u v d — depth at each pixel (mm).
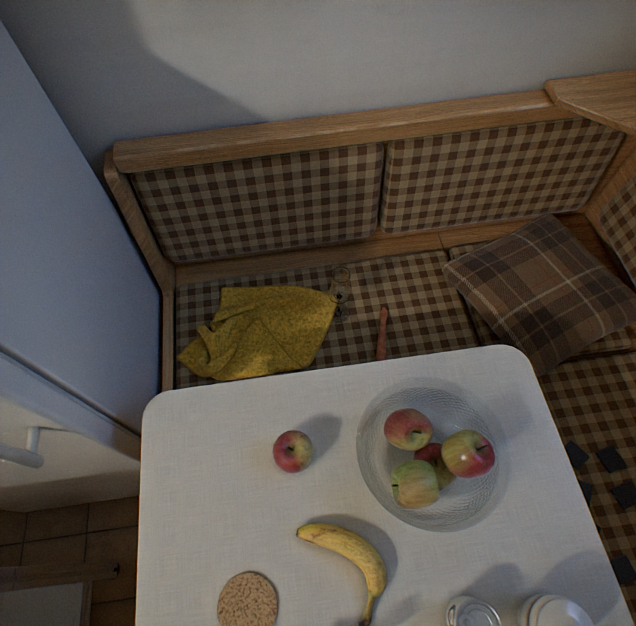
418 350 1208
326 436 825
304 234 1251
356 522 757
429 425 745
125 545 1432
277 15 816
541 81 1014
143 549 751
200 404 862
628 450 1070
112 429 901
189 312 1288
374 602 695
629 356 1178
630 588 943
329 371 883
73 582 1137
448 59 937
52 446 826
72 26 787
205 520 767
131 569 1400
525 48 937
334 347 1221
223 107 966
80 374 801
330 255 1406
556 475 780
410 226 1278
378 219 1300
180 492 790
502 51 937
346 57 903
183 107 953
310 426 835
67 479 1092
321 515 764
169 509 778
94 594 1373
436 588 709
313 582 720
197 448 824
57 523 1470
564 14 884
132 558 1414
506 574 715
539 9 869
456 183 1173
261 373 1176
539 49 944
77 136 981
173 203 1111
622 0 875
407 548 737
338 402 854
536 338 1097
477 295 1179
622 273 1317
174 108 953
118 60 849
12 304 632
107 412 897
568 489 769
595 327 1111
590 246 1386
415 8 837
